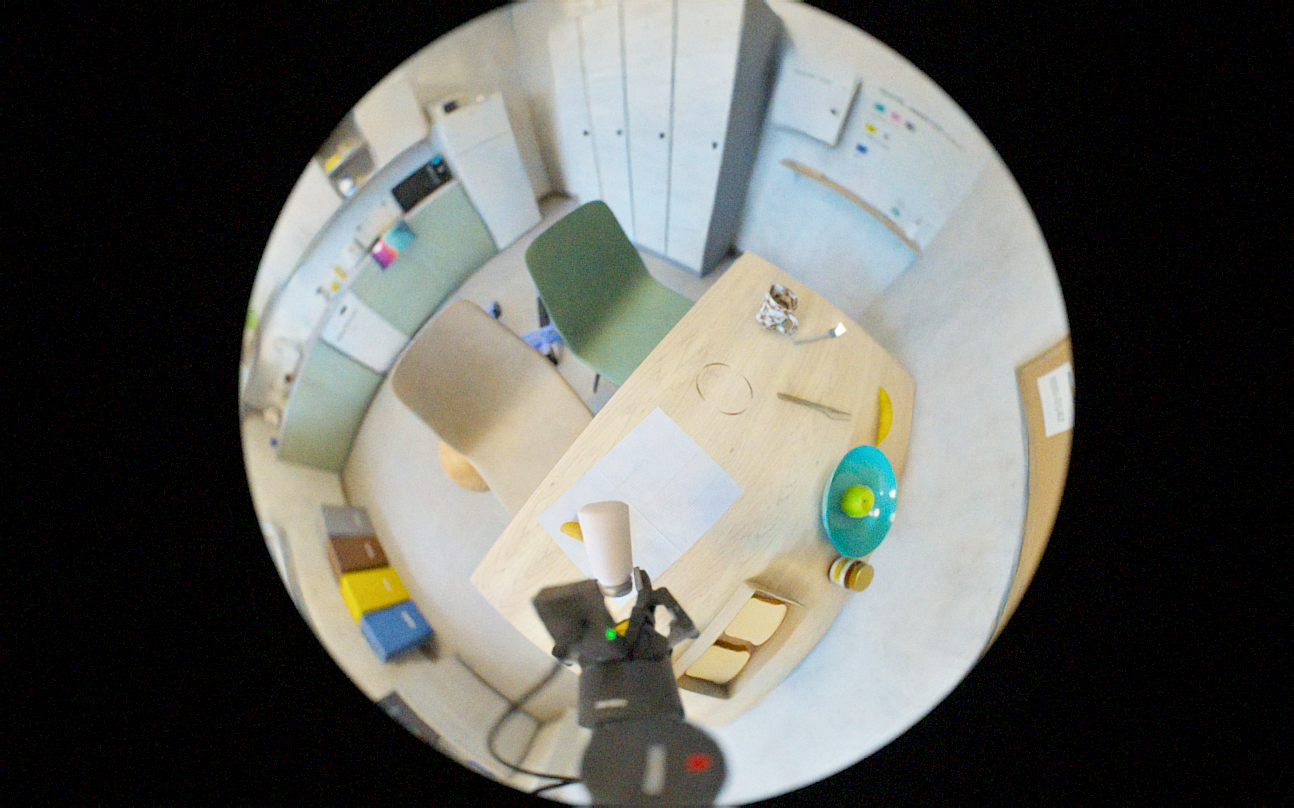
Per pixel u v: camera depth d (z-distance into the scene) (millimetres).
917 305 610
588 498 403
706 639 278
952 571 119
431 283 1301
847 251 1014
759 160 898
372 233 728
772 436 444
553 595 101
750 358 504
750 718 178
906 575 219
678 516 394
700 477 419
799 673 232
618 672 83
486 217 1353
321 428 647
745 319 541
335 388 755
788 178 894
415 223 858
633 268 843
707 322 535
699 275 1532
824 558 350
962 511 170
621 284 851
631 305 887
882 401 454
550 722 419
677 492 410
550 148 1488
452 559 888
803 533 374
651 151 852
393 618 425
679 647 295
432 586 785
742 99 451
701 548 373
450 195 951
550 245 541
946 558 150
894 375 499
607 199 1334
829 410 459
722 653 265
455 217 1122
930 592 136
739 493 407
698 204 1031
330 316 556
